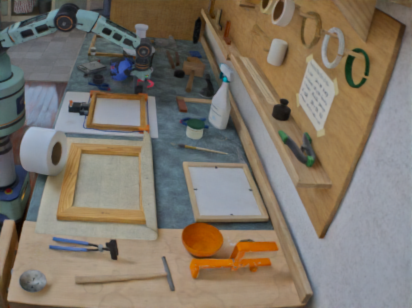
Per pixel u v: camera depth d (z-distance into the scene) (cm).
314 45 113.1
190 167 150.0
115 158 149.3
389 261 76.4
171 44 260.3
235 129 180.7
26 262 102.9
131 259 111.4
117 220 121.7
